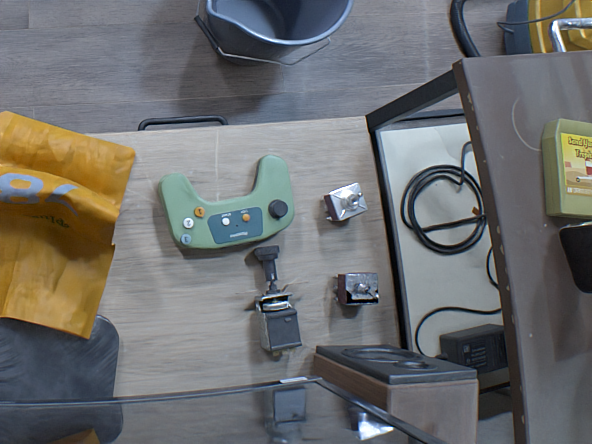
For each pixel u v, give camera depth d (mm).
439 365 393
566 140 419
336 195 554
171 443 330
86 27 1230
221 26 1022
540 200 420
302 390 415
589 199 398
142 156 606
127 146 610
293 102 1159
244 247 567
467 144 679
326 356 490
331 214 563
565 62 469
